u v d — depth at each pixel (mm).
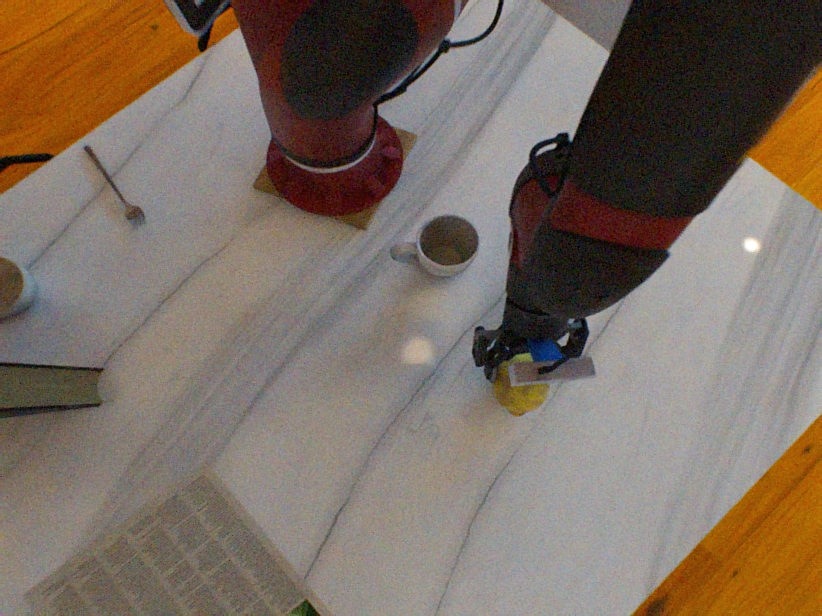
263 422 675
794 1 180
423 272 720
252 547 643
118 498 654
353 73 405
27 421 672
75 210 734
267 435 672
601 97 245
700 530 653
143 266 718
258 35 432
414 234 731
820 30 189
